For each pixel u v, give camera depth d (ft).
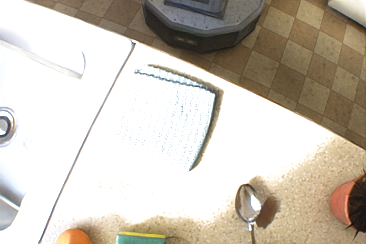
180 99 1.583
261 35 4.945
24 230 1.468
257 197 1.488
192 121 1.561
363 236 1.479
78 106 1.605
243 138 1.582
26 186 2.048
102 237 1.473
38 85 2.197
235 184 1.536
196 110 1.572
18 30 1.846
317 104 4.729
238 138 1.582
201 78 1.641
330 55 4.910
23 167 2.075
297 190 1.532
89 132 1.579
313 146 1.579
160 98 1.584
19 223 1.474
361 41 4.993
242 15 4.079
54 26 1.699
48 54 2.052
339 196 1.383
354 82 4.823
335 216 1.476
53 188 1.516
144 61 1.655
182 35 4.202
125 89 1.591
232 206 1.514
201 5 3.929
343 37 4.993
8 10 1.726
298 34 4.970
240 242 1.478
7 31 1.965
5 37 2.124
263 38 4.935
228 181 1.539
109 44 1.677
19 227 1.470
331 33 4.999
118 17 4.971
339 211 1.360
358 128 4.663
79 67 2.021
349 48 4.952
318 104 4.729
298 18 5.036
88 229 1.479
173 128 1.554
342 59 4.903
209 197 1.522
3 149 2.097
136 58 1.658
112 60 1.658
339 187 1.476
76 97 1.615
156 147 1.532
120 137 1.536
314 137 1.588
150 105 1.575
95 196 1.513
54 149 1.558
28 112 2.155
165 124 1.557
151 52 1.667
